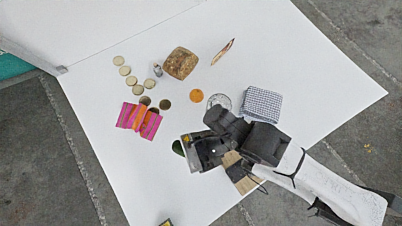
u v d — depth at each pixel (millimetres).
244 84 821
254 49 878
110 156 712
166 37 882
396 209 282
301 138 757
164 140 737
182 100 790
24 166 1446
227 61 854
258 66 851
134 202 667
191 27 904
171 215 658
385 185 1490
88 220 1349
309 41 901
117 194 673
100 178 1432
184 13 928
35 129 1529
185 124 759
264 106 722
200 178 698
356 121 1638
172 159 716
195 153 356
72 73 810
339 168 1513
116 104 775
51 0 580
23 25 600
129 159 711
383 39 1897
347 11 1994
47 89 1637
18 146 1488
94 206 1377
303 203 1426
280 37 903
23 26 602
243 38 895
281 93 814
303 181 290
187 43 876
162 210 662
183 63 749
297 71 850
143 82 809
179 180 694
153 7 802
